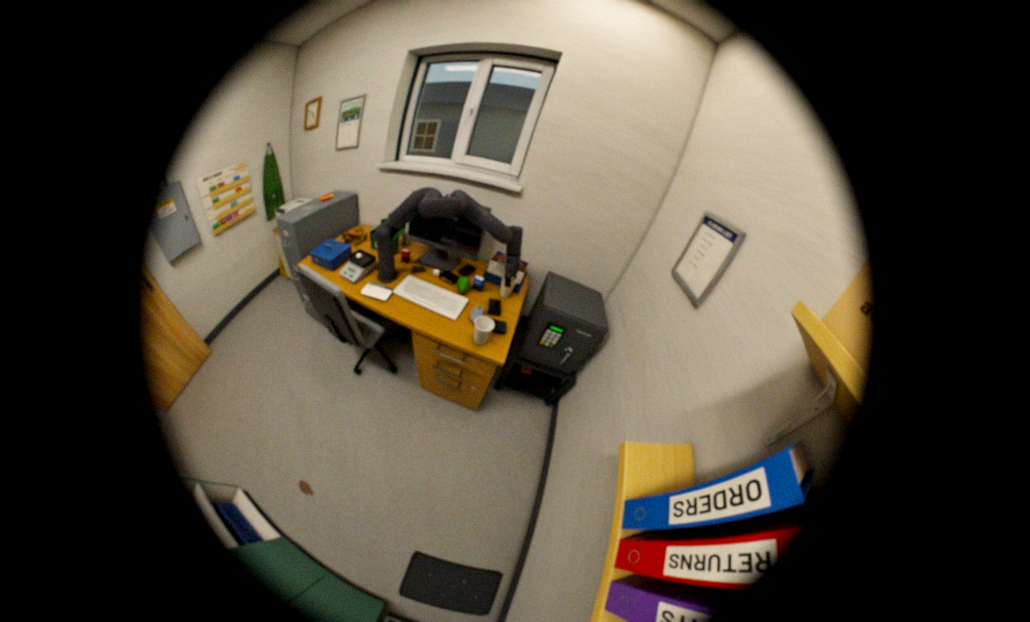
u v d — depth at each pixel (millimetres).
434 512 768
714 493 85
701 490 106
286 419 741
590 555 324
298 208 891
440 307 964
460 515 795
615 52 339
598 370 1101
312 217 889
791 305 133
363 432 990
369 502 664
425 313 931
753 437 146
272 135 567
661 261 791
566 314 1012
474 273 1252
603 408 881
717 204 411
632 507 194
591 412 970
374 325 1105
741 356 271
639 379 713
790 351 121
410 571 391
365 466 831
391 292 958
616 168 819
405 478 879
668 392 519
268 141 567
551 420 1427
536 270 1347
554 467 1018
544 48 433
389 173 1098
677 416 430
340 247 981
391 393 1267
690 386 431
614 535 172
